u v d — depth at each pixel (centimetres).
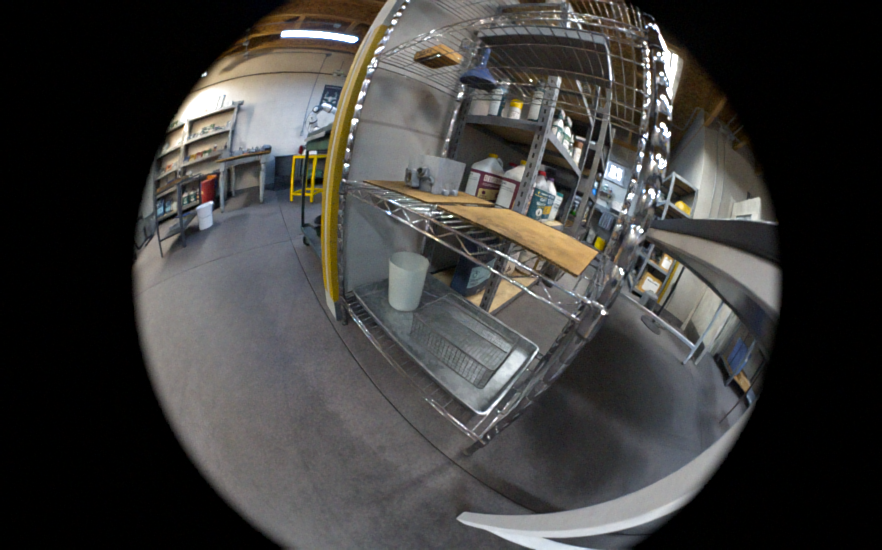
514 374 63.0
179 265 51.2
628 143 319.6
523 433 58.2
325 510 19.3
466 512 28.3
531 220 56.8
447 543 19.6
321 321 80.6
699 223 15.3
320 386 55.5
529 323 117.9
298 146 280.2
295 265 108.3
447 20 37.5
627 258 17.7
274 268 98.8
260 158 160.0
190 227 91.3
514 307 129.2
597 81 25.3
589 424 61.4
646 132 31.5
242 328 57.0
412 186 55.5
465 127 84.6
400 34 34.8
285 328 69.2
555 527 7.6
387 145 64.2
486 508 32.1
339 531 14.4
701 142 85.3
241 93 100.2
